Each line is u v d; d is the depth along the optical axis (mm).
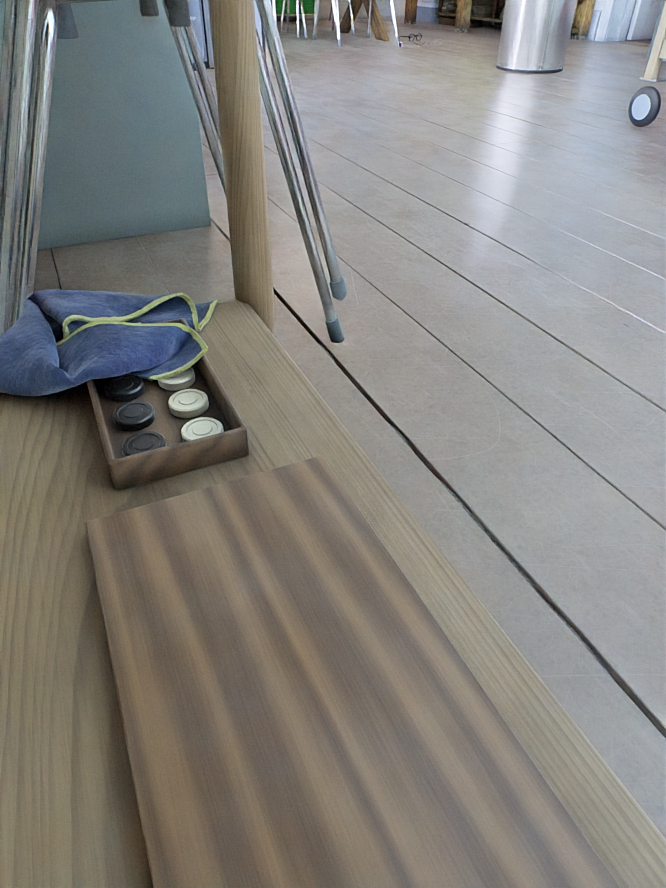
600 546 594
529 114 2302
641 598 545
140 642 287
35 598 322
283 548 334
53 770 253
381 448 710
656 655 500
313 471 385
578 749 262
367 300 1021
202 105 1039
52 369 436
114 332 468
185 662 279
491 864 218
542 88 2788
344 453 419
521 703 278
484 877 215
